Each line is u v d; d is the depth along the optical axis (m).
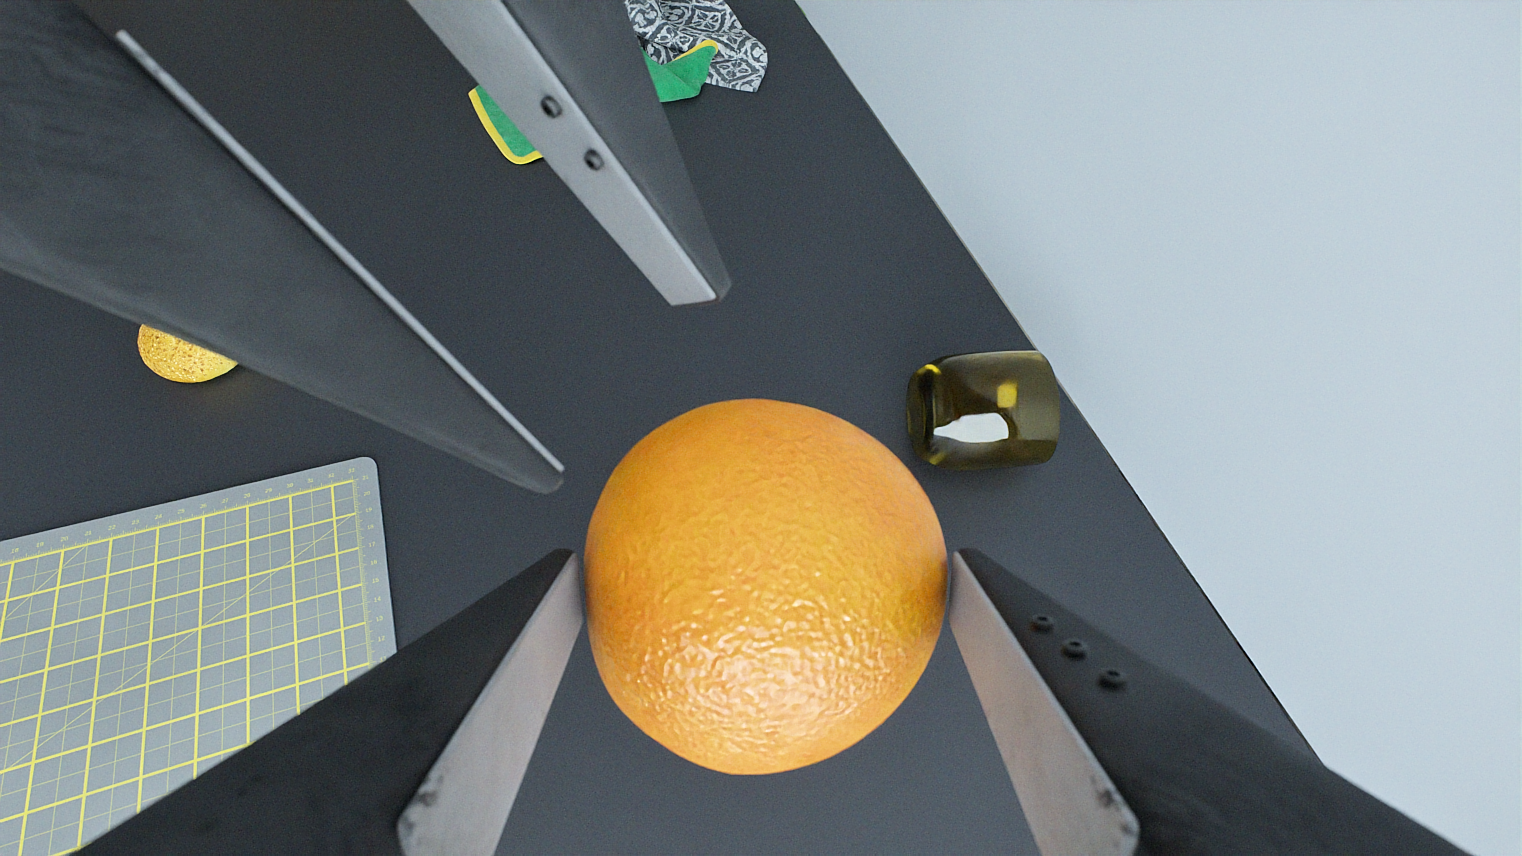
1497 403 0.329
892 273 0.658
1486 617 0.353
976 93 0.615
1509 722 0.355
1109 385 0.552
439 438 0.116
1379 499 0.386
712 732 0.137
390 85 0.758
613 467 0.538
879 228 0.688
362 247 0.637
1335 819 0.079
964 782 0.439
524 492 0.523
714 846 0.414
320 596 0.472
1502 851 0.373
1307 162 0.379
